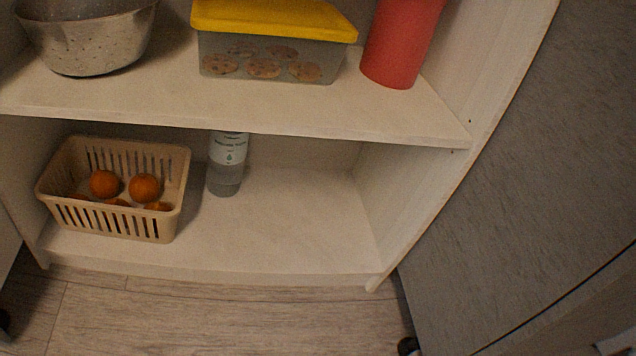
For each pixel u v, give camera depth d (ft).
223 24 1.412
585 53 0.822
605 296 0.726
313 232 2.402
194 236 2.333
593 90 0.794
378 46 1.656
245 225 2.433
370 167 2.569
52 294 2.182
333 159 2.856
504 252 1.167
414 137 1.396
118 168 2.595
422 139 1.401
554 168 0.960
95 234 2.260
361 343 2.010
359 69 1.865
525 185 1.105
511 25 1.141
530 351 1.137
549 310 0.864
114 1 1.894
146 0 1.800
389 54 1.620
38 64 1.699
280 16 1.570
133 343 1.977
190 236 2.331
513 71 1.143
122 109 1.406
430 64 1.806
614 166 0.702
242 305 2.252
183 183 2.156
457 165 1.513
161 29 2.129
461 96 1.511
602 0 0.729
